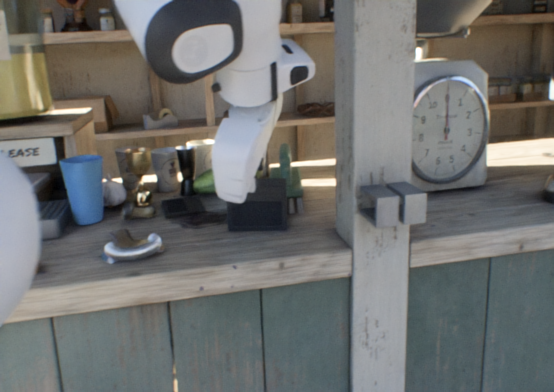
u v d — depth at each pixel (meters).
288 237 0.785
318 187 1.051
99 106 2.188
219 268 0.696
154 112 2.502
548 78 2.661
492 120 2.923
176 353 0.724
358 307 0.752
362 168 0.705
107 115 2.255
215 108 2.596
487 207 0.877
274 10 0.573
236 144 0.634
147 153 0.959
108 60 2.445
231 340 0.737
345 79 0.709
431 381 0.824
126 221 0.890
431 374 0.821
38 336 0.680
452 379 0.832
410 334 0.796
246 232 0.815
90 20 2.391
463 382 0.837
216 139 0.641
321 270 0.727
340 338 0.772
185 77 0.549
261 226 0.816
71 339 0.689
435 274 0.780
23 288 0.281
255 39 0.580
